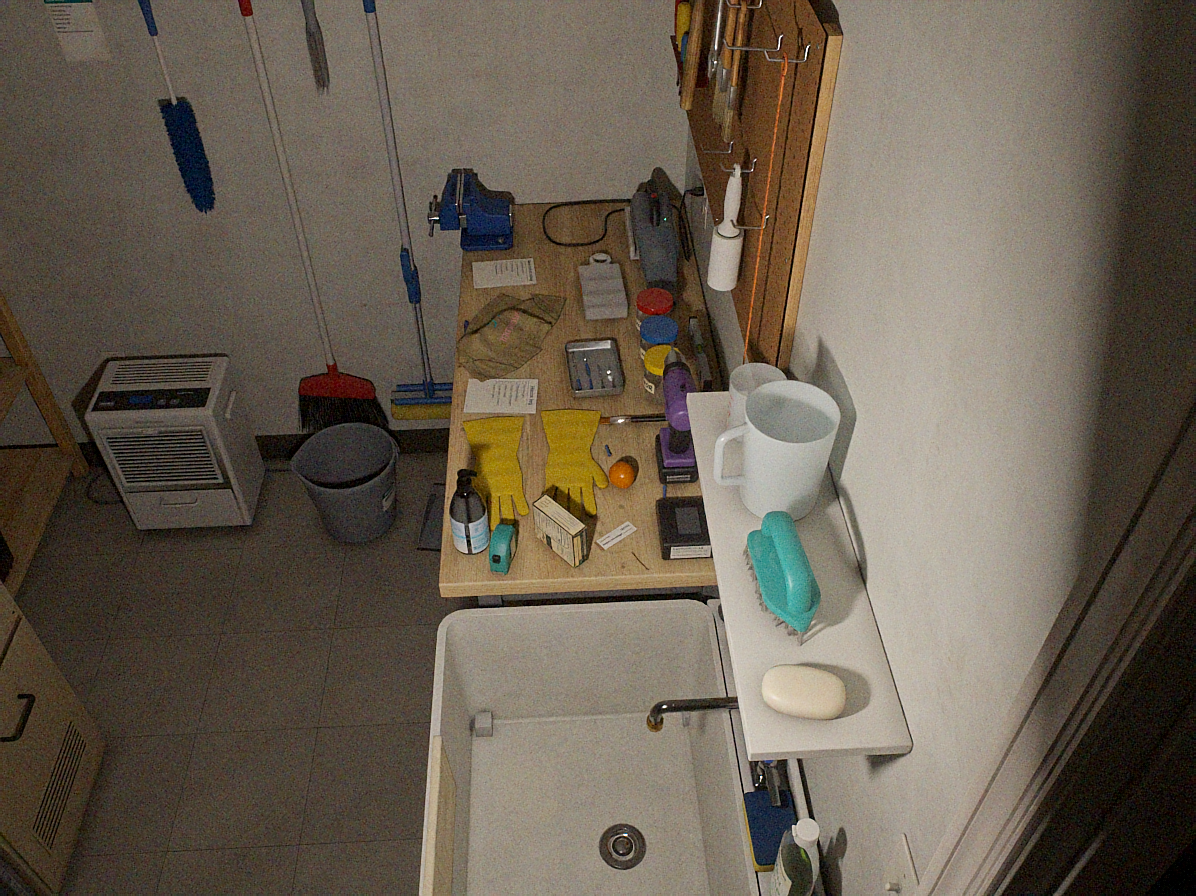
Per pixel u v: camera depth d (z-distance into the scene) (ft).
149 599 9.485
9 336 9.332
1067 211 2.290
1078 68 2.218
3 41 7.663
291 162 8.464
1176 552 1.892
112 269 9.094
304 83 8.004
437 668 5.614
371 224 8.909
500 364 7.253
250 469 9.999
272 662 8.984
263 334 9.676
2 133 8.164
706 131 6.972
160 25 7.640
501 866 5.882
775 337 5.040
